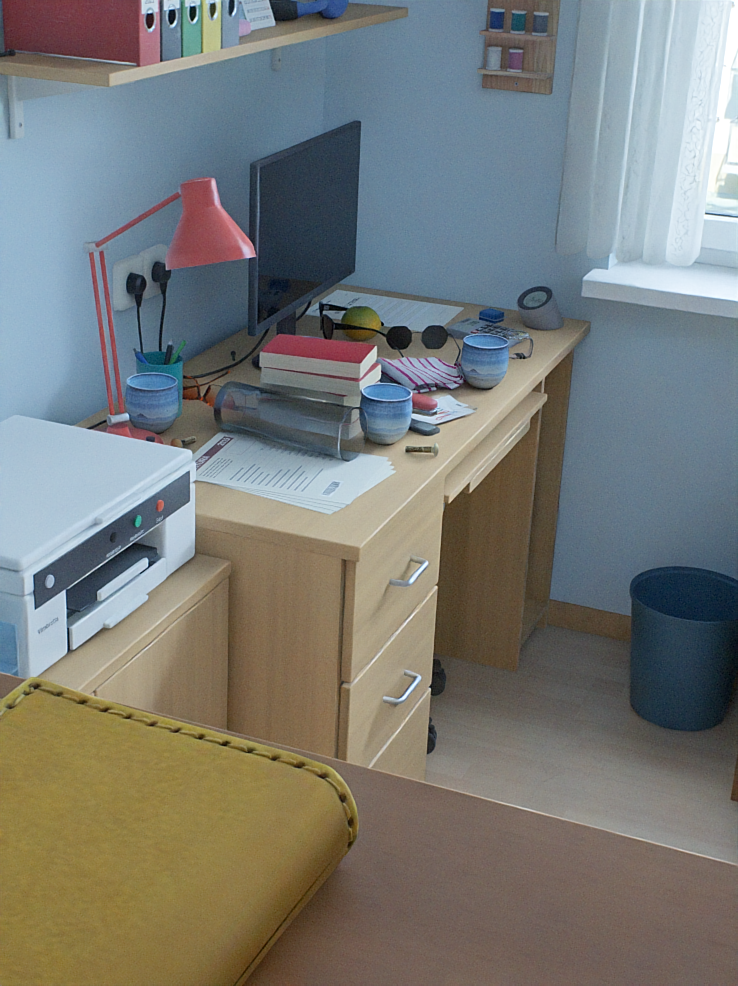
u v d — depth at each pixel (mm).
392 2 3314
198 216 2172
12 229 2438
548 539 3565
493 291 3452
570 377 3417
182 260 2162
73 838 201
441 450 2622
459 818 232
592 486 3524
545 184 3325
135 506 2124
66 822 204
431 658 2745
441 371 2977
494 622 3430
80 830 202
